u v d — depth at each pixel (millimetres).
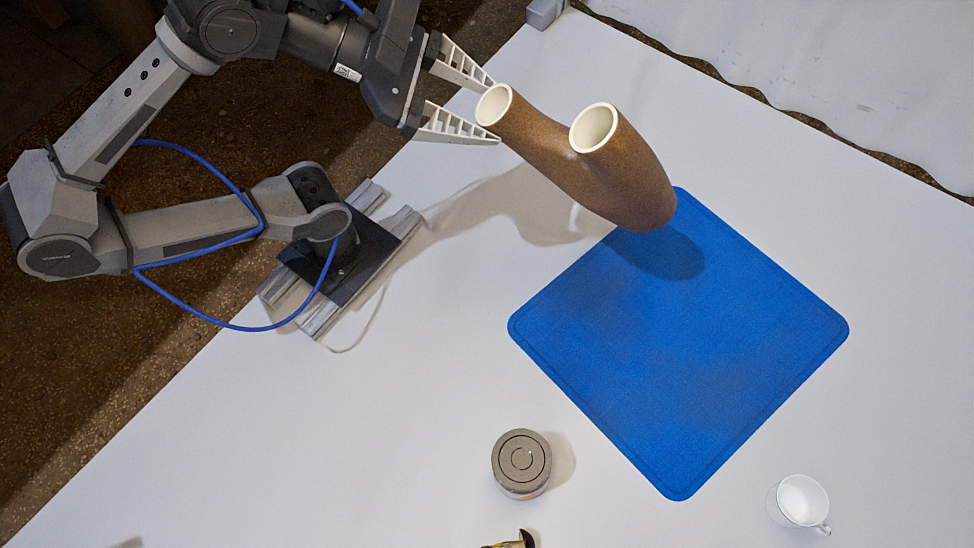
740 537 793
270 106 2079
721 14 1023
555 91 1097
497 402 876
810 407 856
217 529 824
